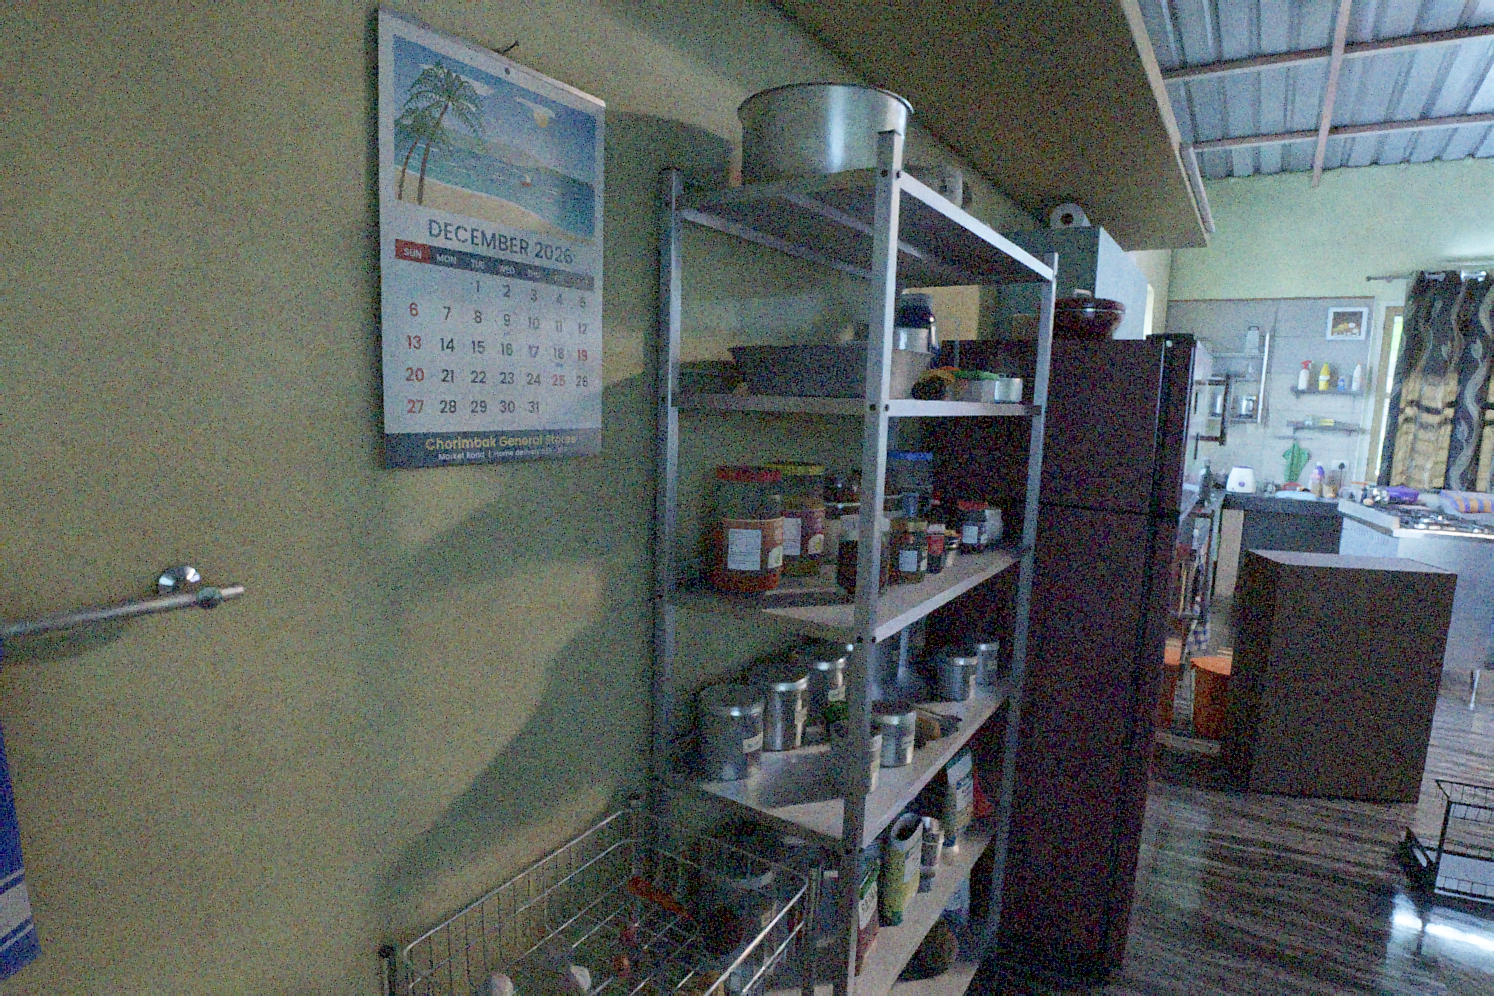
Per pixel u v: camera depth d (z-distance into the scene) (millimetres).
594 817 1226
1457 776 3055
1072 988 1905
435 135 869
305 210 770
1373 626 2776
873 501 1051
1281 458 6346
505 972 1099
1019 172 2368
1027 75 1656
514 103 952
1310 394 6188
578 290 1074
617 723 1249
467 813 1017
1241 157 5933
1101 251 2498
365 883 901
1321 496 5957
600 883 1253
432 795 968
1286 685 2851
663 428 1242
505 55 944
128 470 667
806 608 1195
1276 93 4895
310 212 774
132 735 688
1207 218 2902
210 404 717
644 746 1313
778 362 1171
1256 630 2950
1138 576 1813
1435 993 1868
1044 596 1939
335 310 807
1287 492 5908
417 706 939
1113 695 1869
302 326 780
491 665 1027
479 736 1022
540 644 1095
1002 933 2110
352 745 872
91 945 672
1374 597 2762
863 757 1103
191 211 686
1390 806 2816
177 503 702
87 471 642
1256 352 6234
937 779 2148
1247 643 3014
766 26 1389
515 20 949
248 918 789
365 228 824
